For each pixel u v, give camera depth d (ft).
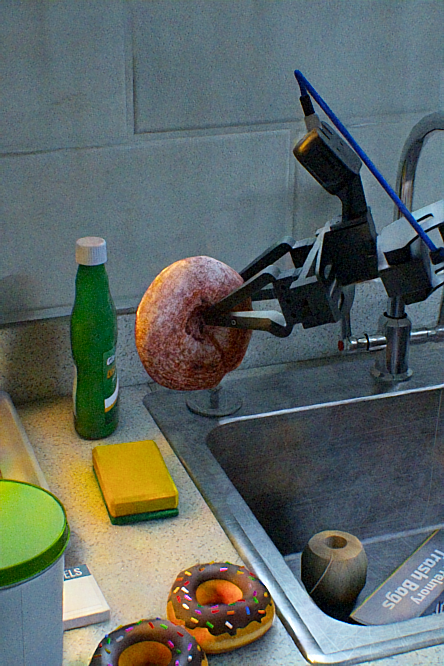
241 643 3.373
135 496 3.969
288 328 3.026
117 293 4.786
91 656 3.380
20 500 3.126
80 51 4.360
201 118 4.618
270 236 4.919
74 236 4.631
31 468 4.185
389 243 2.950
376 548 5.020
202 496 4.150
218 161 4.713
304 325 2.918
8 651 2.964
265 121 4.715
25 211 4.526
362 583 4.630
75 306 4.349
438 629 3.488
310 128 2.963
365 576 4.647
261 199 4.840
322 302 2.886
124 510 3.967
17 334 4.651
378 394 4.852
